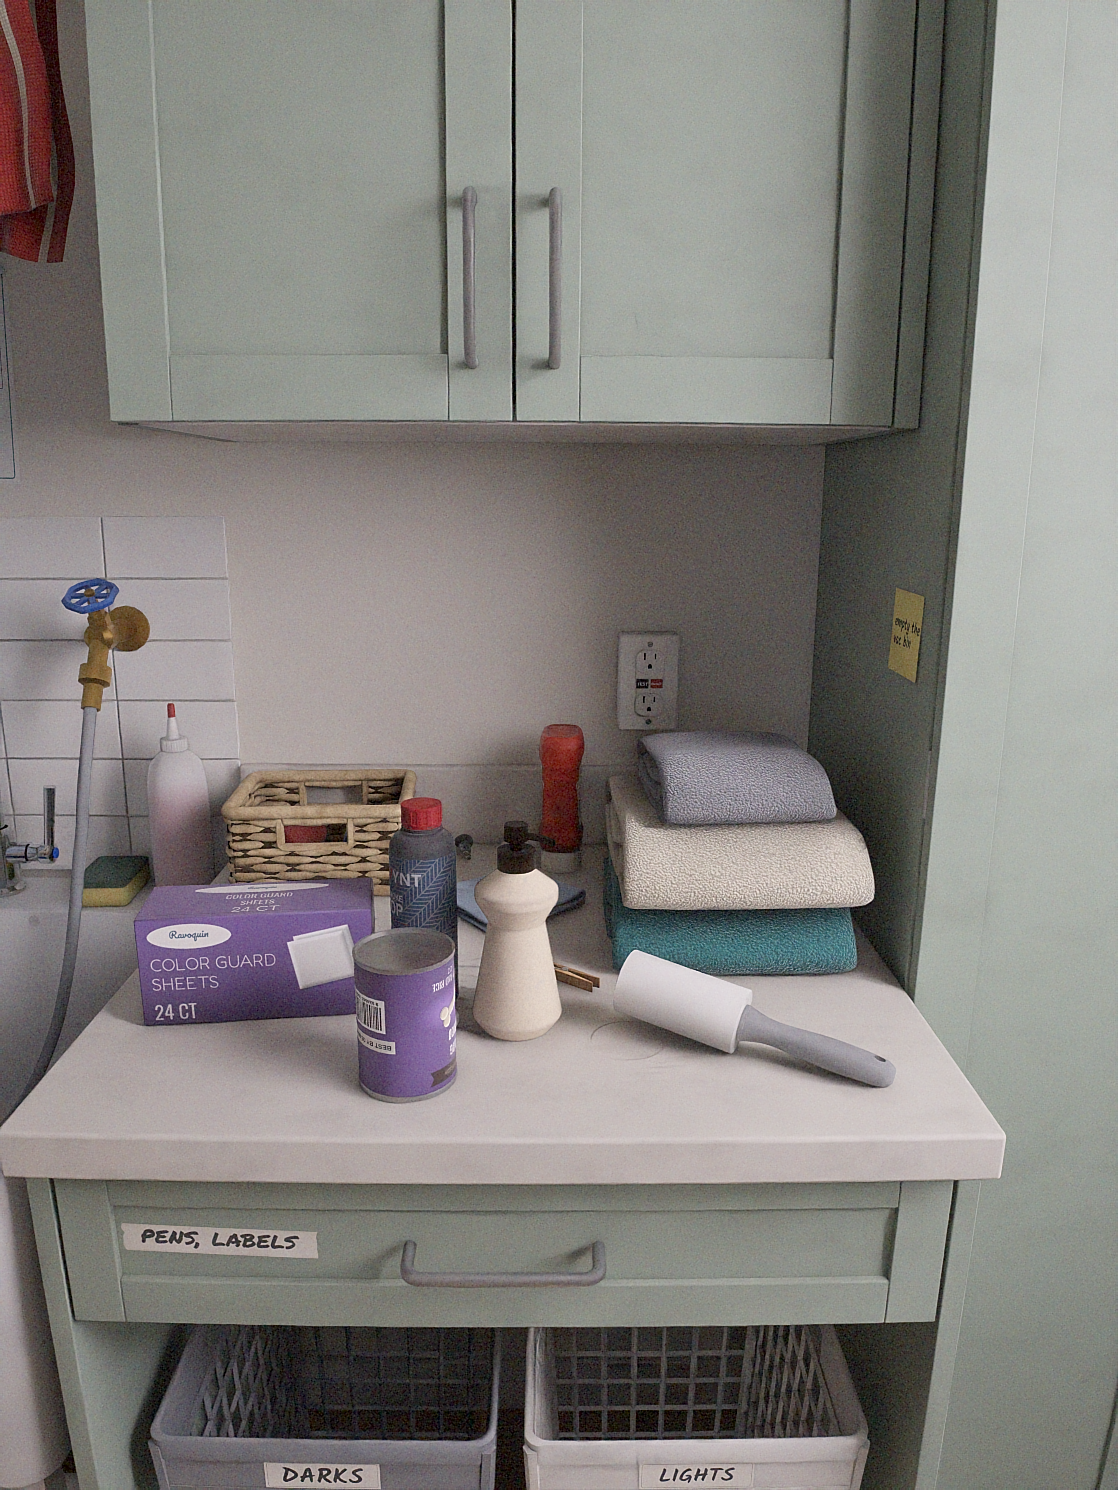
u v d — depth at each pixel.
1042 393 0.799
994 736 0.858
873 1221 0.766
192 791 1.217
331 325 0.876
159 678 1.265
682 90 0.835
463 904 1.077
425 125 0.839
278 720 1.287
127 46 0.816
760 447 1.216
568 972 0.929
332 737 1.293
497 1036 0.831
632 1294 0.772
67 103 1.118
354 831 1.113
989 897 0.898
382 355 0.877
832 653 1.184
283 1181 0.711
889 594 0.982
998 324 0.781
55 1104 0.735
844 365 0.882
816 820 0.940
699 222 0.860
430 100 0.835
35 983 1.221
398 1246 0.766
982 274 0.772
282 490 1.221
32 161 0.873
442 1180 0.712
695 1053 0.817
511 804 1.293
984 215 0.763
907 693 0.932
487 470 1.219
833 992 0.919
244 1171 0.709
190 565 1.234
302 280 0.867
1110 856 0.891
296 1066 0.793
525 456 1.215
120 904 1.221
